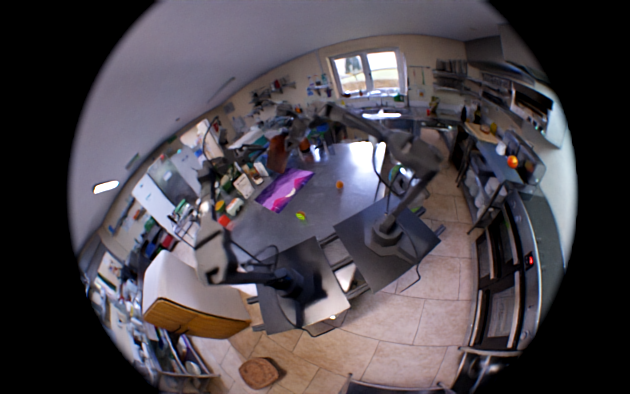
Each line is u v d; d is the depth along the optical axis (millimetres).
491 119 950
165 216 2136
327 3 415
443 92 1468
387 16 593
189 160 2626
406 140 283
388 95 1997
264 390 449
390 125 1940
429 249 484
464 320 553
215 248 220
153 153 1969
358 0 370
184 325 516
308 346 879
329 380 567
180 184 2479
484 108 1027
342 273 573
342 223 718
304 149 1440
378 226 559
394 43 1262
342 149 1326
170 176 2208
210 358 662
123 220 1200
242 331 1032
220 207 1105
